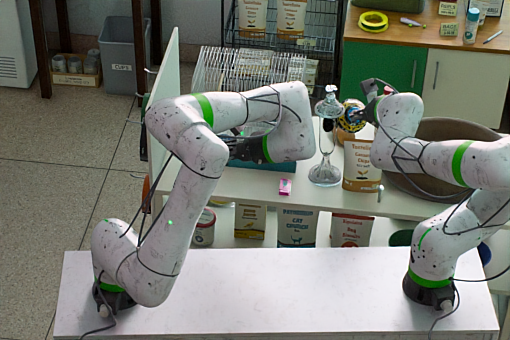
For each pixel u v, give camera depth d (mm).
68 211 4547
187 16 5247
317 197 3514
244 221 3734
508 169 2736
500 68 4692
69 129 4971
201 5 5197
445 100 4835
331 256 3349
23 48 5042
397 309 3184
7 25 4965
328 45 5244
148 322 3132
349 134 3684
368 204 3492
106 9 5285
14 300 4158
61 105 5110
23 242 4402
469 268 3318
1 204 4575
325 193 3530
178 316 3151
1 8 4910
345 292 3233
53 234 4440
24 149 4856
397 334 3135
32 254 4350
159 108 2915
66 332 3099
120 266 2989
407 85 4811
